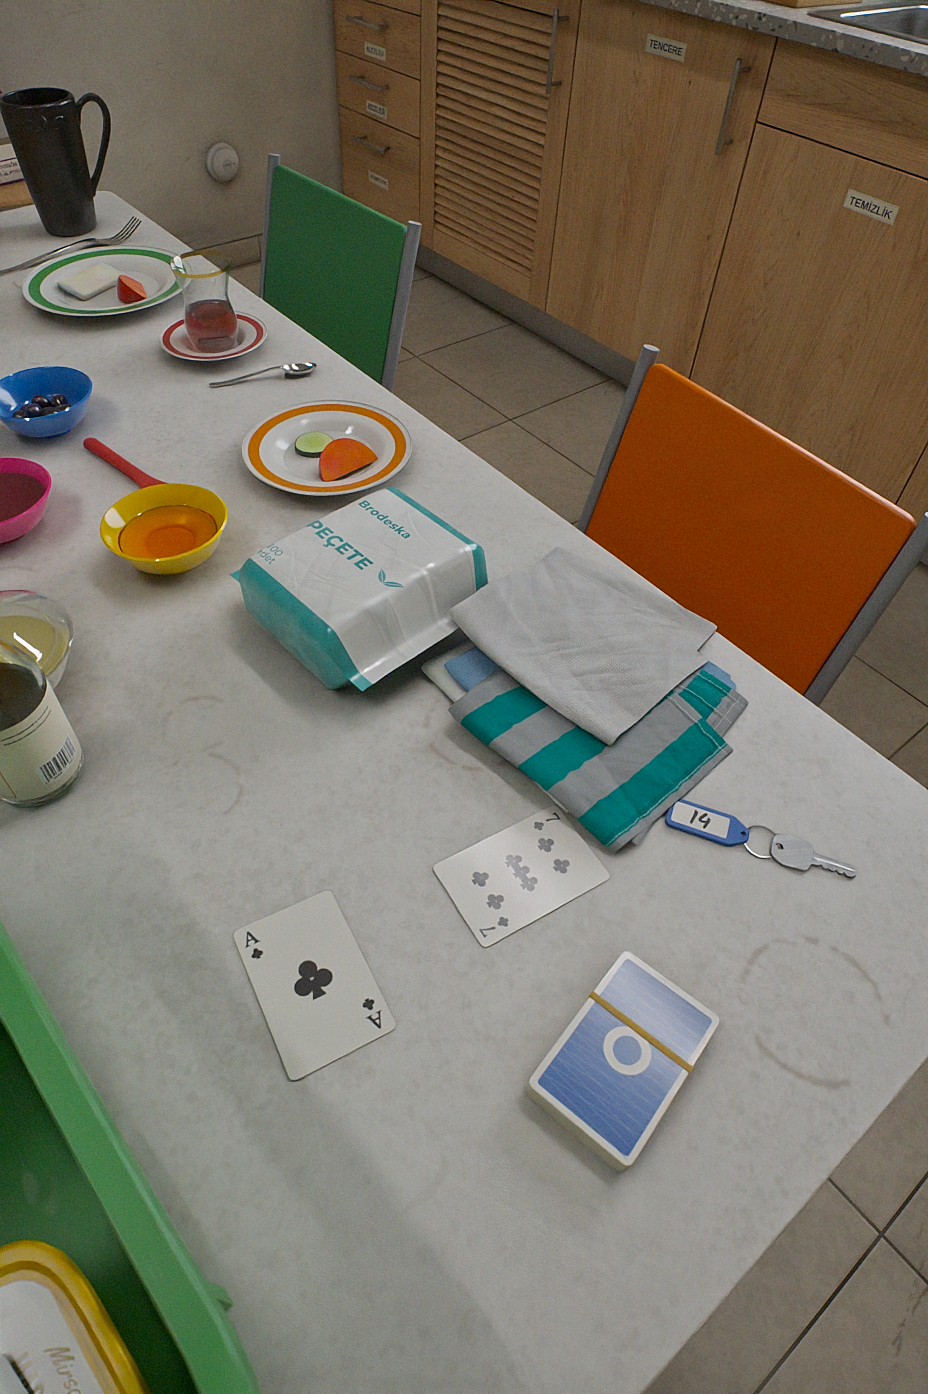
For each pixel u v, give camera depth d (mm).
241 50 2356
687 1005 414
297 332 895
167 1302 204
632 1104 383
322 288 1080
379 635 540
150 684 560
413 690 565
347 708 553
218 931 448
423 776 519
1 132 2121
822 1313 945
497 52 2042
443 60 2194
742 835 499
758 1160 383
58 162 977
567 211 2105
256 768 519
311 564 552
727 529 736
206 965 435
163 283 944
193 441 752
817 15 1471
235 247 2709
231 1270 347
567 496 1970
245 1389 194
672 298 1979
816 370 1773
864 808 515
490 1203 368
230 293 954
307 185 1038
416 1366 328
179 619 602
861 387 1710
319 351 869
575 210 2083
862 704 1572
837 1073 410
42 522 669
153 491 647
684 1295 347
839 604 671
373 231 977
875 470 1772
